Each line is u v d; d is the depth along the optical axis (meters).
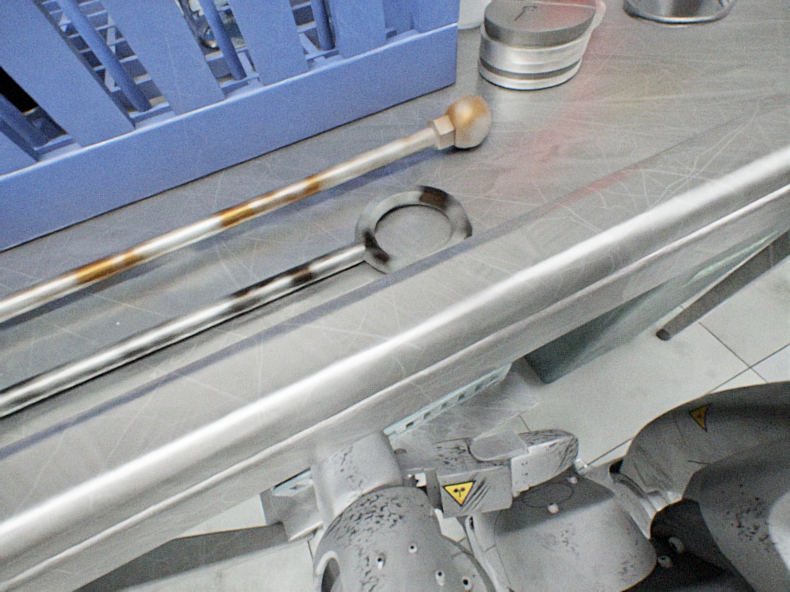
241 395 0.084
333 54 0.205
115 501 0.077
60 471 0.079
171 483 0.081
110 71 0.170
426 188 0.137
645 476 0.438
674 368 0.902
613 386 0.895
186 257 0.142
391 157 0.145
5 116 0.166
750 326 0.940
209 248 0.143
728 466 0.184
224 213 0.134
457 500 0.161
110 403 0.088
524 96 0.178
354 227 0.140
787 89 0.157
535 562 0.194
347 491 0.141
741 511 0.154
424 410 0.628
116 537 0.092
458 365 0.109
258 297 0.118
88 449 0.081
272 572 0.762
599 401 0.879
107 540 0.092
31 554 0.077
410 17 0.189
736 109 0.154
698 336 0.941
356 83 0.167
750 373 0.876
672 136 0.149
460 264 0.098
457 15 0.164
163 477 0.079
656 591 0.167
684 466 0.360
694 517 0.182
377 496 0.132
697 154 0.111
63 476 0.078
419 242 0.132
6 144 0.129
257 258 0.137
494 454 0.165
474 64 0.201
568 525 0.196
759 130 0.114
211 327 0.122
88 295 0.136
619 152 0.147
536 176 0.145
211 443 0.080
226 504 0.116
